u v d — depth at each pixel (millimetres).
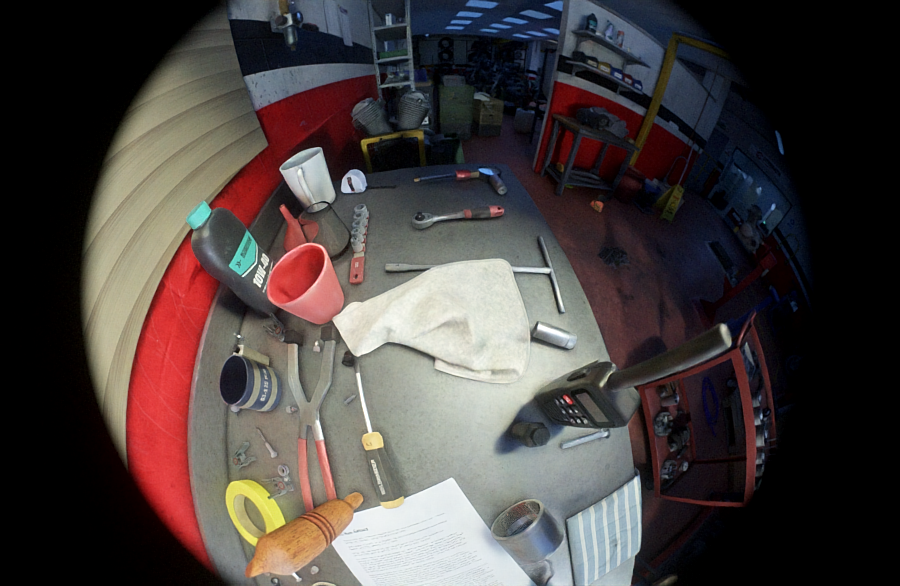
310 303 242
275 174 419
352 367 273
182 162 121
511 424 232
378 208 462
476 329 270
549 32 2591
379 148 925
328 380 246
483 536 147
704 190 3114
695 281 1397
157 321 111
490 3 1518
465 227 420
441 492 185
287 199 470
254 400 187
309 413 220
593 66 887
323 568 89
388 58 1263
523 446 215
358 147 1146
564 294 335
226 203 263
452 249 387
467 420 238
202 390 167
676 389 767
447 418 239
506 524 149
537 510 150
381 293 338
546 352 283
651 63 702
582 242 1605
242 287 237
